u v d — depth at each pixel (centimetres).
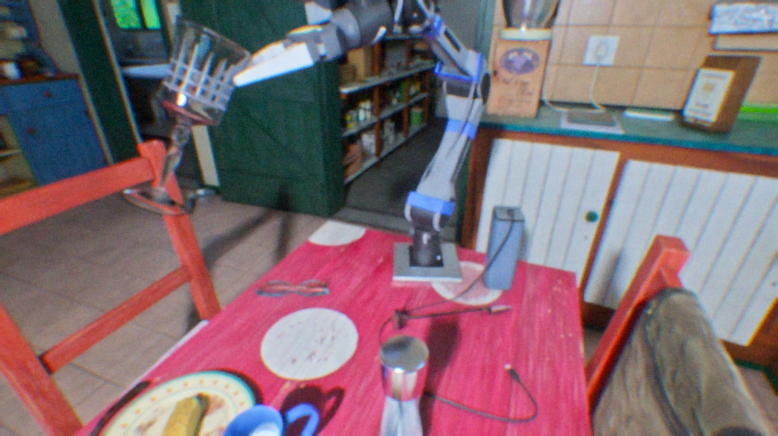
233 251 228.0
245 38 225.8
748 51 151.4
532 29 141.1
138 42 469.4
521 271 84.4
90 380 144.2
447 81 77.4
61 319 173.9
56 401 72.3
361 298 75.4
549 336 66.6
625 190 140.8
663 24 157.6
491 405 54.2
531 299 75.7
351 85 274.3
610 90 174.6
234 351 62.8
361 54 296.8
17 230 248.5
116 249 228.7
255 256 223.2
